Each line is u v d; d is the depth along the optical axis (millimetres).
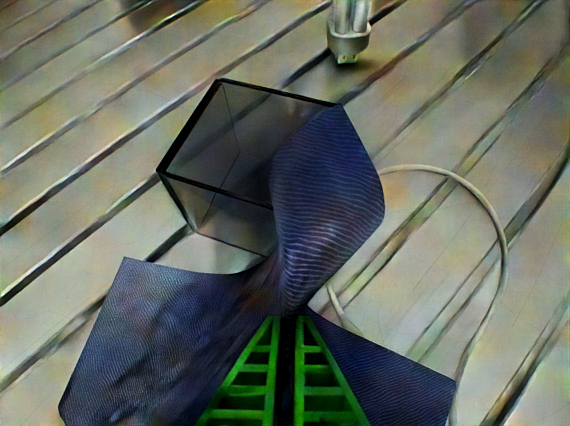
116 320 234
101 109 330
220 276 239
